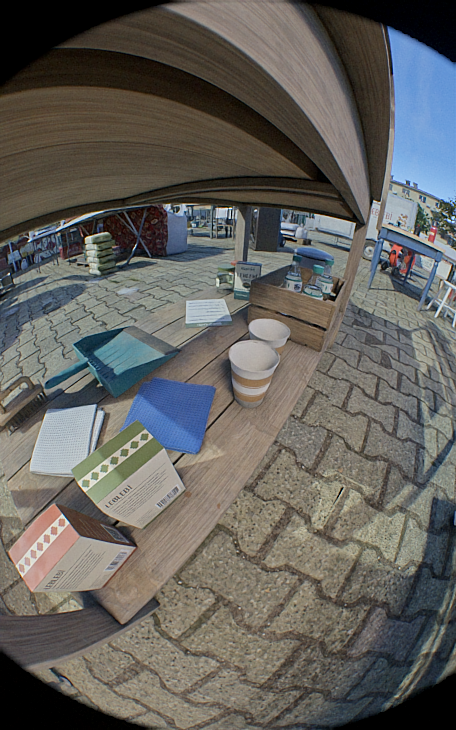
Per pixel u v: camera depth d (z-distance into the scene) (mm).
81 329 980
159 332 609
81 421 334
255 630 197
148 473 180
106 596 128
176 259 2235
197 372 492
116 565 158
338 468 514
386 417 658
